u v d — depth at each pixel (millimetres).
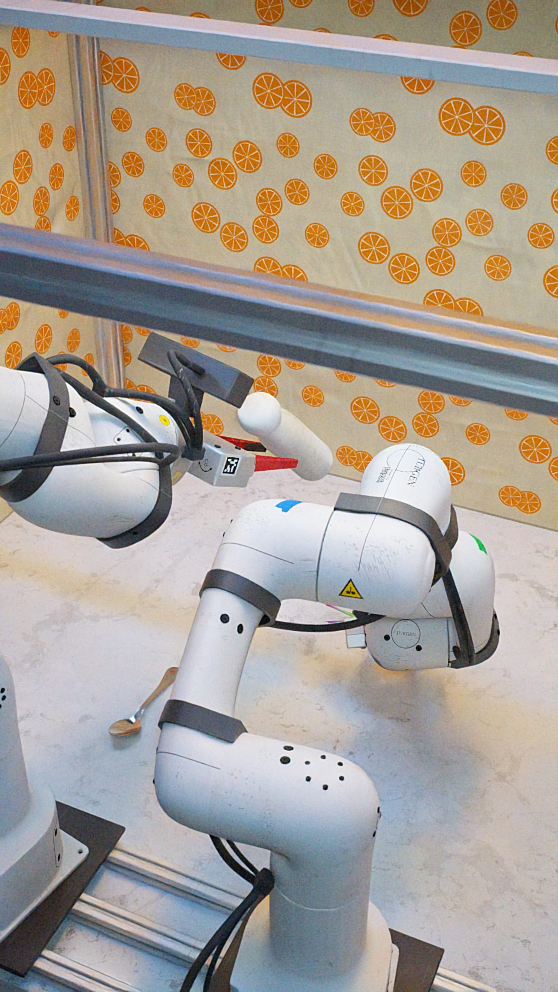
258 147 1501
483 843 1189
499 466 1602
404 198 1455
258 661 1405
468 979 1043
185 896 1130
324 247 1537
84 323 1705
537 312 1462
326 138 1456
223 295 573
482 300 1484
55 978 1046
